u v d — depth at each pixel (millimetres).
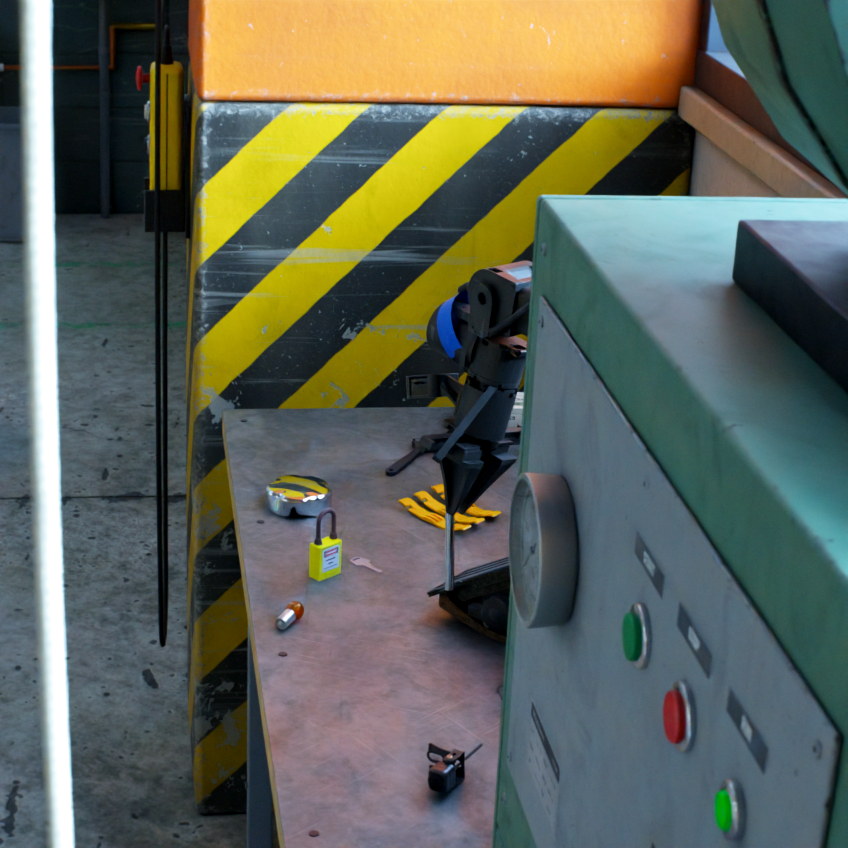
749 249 1123
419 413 2876
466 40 2807
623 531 1096
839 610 770
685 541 973
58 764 481
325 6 2755
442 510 2521
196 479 2999
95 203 6849
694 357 1019
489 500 2579
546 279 1310
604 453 1139
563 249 1257
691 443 975
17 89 6651
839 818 769
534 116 2867
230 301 2897
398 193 2877
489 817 1843
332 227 2880
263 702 2036
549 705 1296
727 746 905
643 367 1065
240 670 3132
